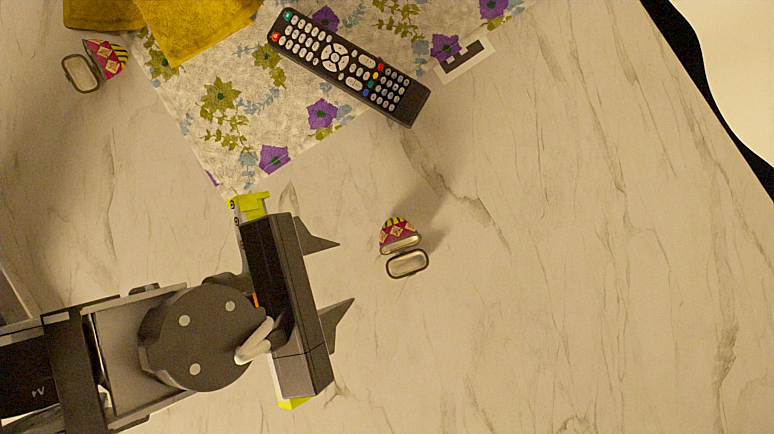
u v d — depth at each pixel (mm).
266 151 499
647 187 501
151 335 248
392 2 506
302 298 298
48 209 501
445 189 502
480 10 505
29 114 506
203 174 503
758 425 491
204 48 498
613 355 494
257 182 500
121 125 505
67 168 503
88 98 506
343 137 504
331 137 504
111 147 504
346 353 495
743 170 502
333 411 492
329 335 399
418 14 505
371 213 501
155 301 277
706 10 480
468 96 506
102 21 502
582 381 493
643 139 503
